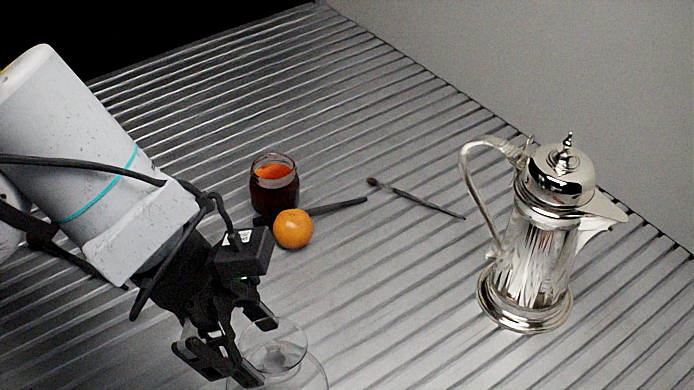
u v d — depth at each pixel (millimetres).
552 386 876
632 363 905
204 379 878
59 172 526
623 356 908
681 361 900
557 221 818
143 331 929
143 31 2645
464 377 888
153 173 585
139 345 913
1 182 527
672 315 958
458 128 1264
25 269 1003
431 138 1242
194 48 1461
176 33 2742
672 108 969
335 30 1514
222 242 619
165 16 2665
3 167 527
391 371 894
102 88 1348
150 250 559
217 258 603
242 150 1210
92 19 2480
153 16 2632
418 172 1174
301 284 1000
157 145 1226
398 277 1008
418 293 987
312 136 1240
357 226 1081
